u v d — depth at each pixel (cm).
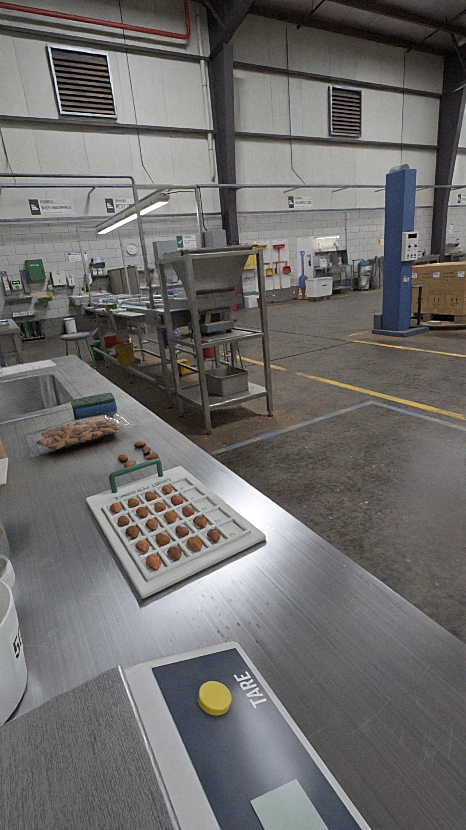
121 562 44.1
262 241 1233.6
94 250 1013.2
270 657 32.6
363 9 1101.0
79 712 22.9
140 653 34.0
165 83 1001.8
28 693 31.6
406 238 564.4
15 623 30.5
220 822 19.2
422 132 1441.2
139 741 21.2
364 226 1414.2
